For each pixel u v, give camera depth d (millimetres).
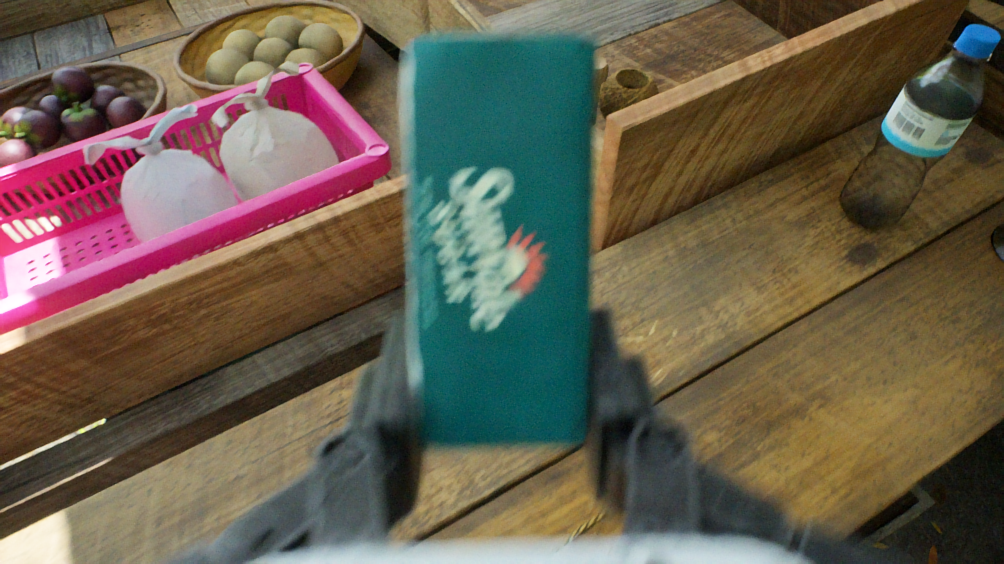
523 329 145
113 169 898
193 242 733
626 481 135
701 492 128
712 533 124
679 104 590
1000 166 731
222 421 743
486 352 146
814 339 599
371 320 791
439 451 536
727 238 669
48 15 1379
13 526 683
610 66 928
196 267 642
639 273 643
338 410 557
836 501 512
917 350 592
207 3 1420
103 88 1058
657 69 924
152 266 723
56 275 846
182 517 505
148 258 715
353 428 145
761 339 603
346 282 763
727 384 572
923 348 593
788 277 640
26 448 685
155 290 627
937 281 637
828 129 780
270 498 130
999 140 756
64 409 674
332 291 761
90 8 1409
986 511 1505
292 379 756
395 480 137
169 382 727
